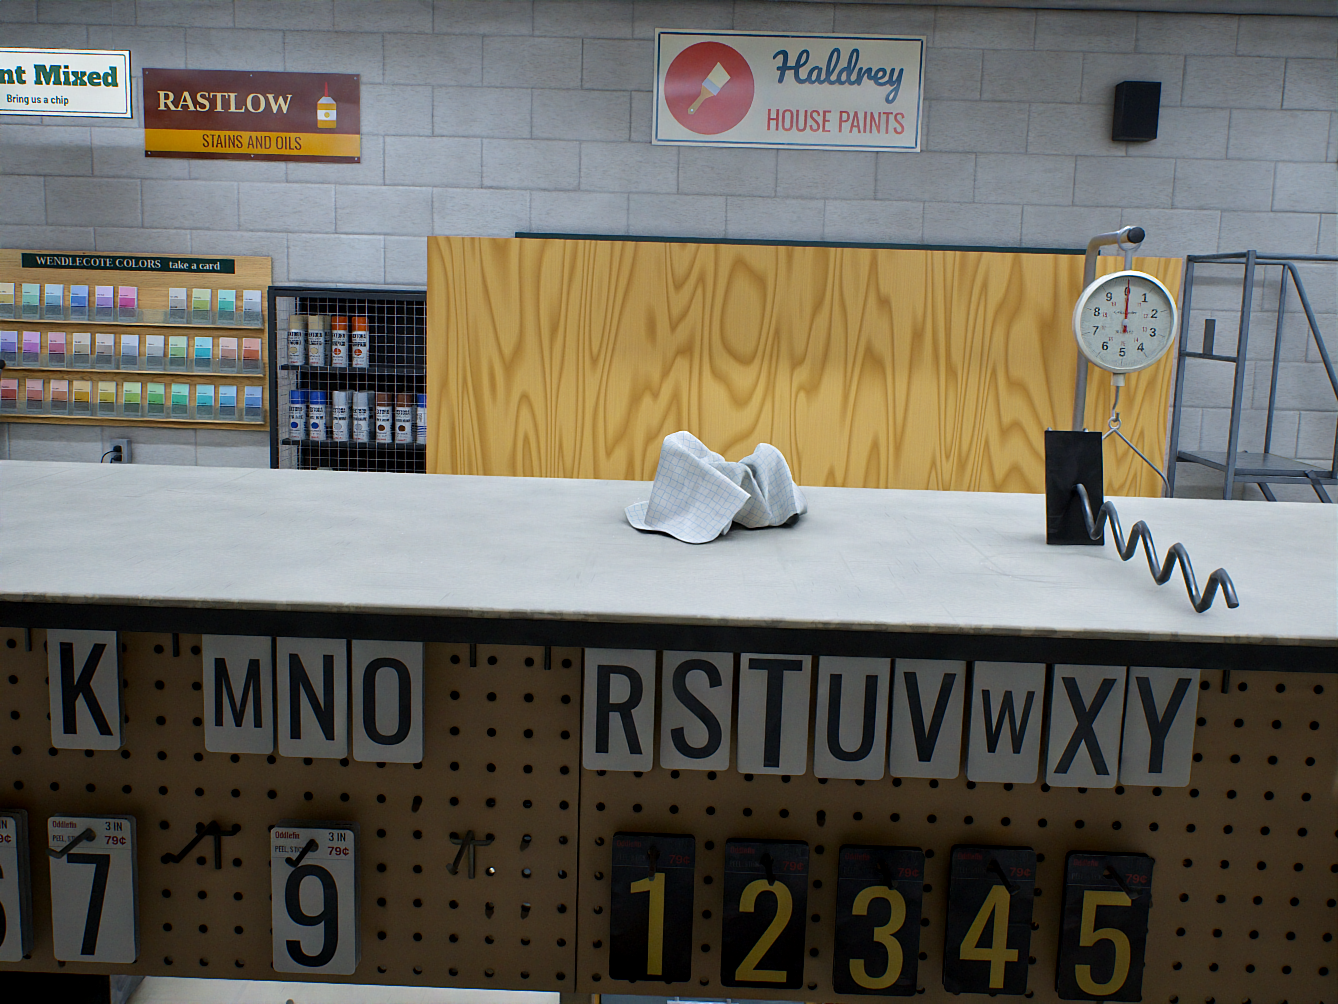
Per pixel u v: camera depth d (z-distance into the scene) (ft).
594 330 10.464
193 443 18.576
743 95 17.668
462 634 2.249
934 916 3.024
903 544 2.913
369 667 2.837
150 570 2.426
